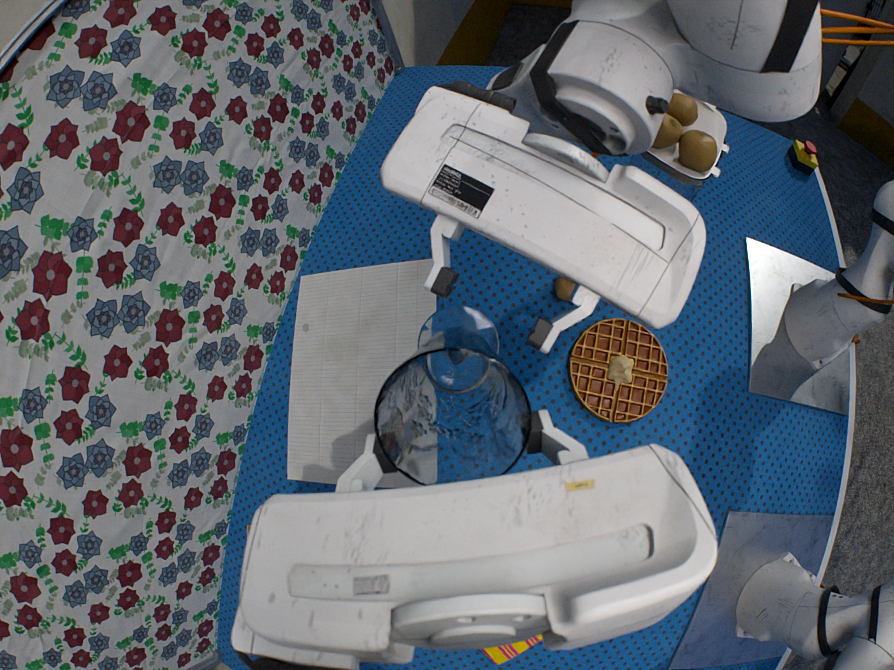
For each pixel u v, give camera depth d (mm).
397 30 969
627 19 132
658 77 143
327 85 637
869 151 1241
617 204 180
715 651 373
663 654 409
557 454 173
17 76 98
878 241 236
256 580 115
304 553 127
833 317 372
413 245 703
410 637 105
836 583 785
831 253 509
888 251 219
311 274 734
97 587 292
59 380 273
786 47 72
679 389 538
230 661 539
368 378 650
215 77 382
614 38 136
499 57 2001
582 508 126
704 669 371
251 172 534
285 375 686
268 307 673
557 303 619
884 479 833
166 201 391
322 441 636
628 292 185
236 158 491
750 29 76
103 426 346
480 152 193
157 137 337
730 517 450
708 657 373
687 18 102
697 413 521
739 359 523
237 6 342
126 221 336
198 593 523
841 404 429
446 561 119
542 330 210
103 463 344
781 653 313
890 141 955
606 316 596
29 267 211
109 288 335
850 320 333
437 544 125
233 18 350
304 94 585
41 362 245
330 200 780
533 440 182
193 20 290
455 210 201
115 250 331
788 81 91
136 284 377
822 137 1385
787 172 579
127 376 384
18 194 170
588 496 130
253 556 125
